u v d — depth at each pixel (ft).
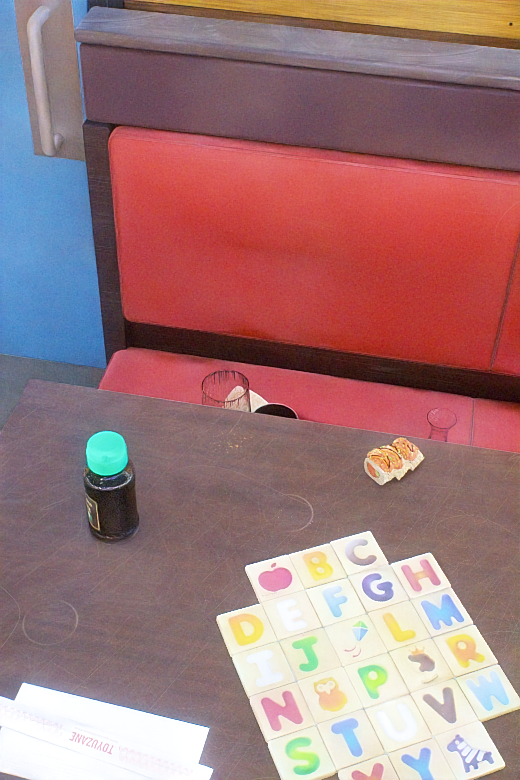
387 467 4.483
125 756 3.605
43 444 4.701
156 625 4.016
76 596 4.106
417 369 6.412
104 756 3.613
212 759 3.622
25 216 6.701
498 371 6.106
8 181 6.549
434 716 3.729
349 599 4.086
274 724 3.699
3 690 3.801
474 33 5.386
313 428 4.807
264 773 3.589
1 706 3.730
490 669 3.874
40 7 5.721
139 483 4.542
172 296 6.163
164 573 4.195
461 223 5.466
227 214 5.709
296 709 3.744
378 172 5.408
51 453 4.662
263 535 4.346
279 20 5.547
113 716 3.731
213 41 5.236
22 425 4.786
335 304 5.965
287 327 6.151
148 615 4.048
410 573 4.194
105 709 3.751
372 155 5.470
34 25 5.622
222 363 6.544
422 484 4.569
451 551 4.303
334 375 6.574
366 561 4.232
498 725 3.736
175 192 5.684
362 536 4.317
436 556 4.283
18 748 3.636
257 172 5.523
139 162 5.624
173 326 6.375
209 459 4.653
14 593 4.111
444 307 5.836
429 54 5.175
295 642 3.946
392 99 5.221
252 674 3.836
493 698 3.788
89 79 5.475
